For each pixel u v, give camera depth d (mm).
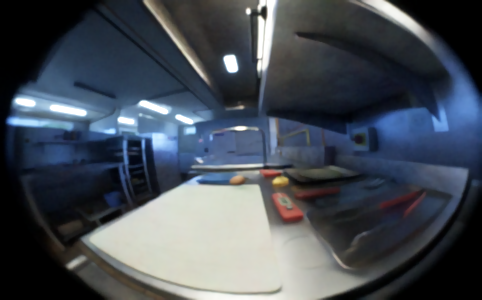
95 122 2513
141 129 3666
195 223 151
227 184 420
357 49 79
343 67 149
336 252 70
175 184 2051
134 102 2324
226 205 227
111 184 1180
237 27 551
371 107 320
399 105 193
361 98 279
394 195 147
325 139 734
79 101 1245
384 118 271
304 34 83
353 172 388
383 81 149
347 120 483
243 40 742
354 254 56
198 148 3783
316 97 327
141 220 130
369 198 165
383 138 291
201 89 2571
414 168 148
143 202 1380
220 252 89
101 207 684
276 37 100
